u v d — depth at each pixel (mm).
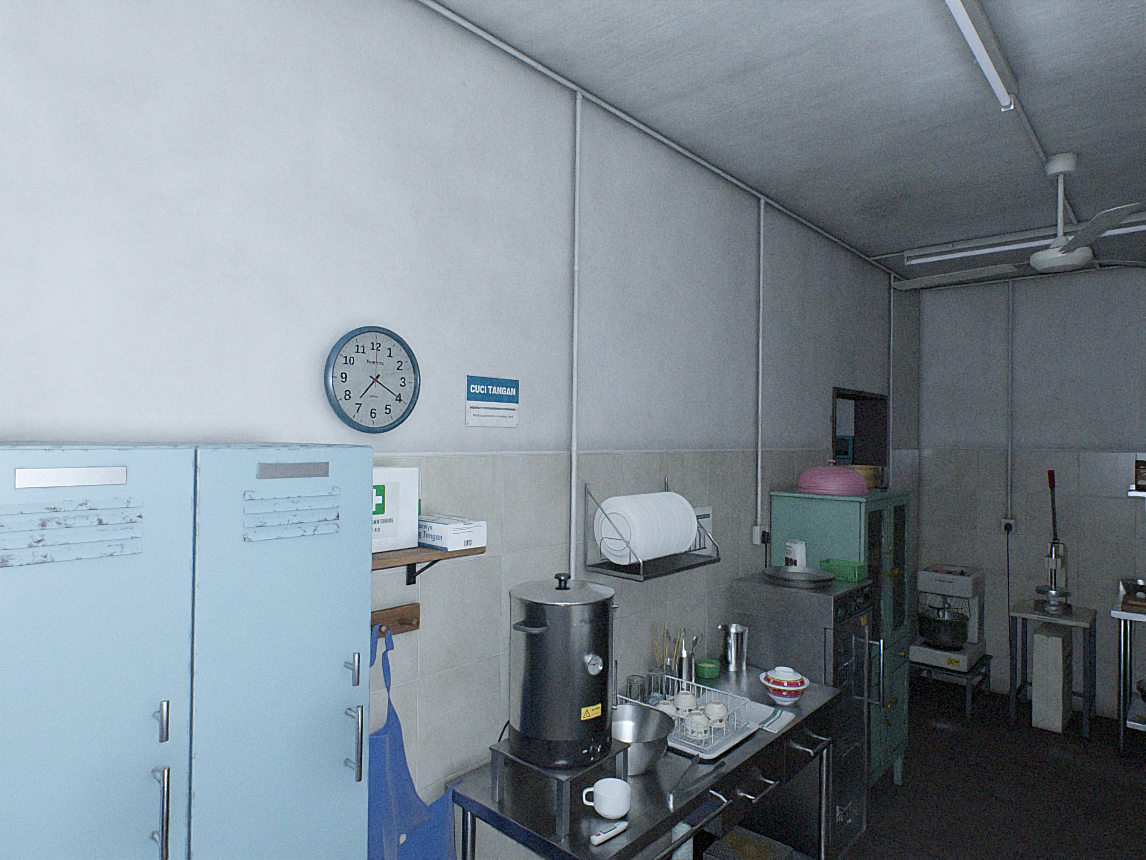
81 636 931
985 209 3488
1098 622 4583
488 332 2041
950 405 5200
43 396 1246
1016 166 2937
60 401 1265
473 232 1997
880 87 2293
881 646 2986
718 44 2054
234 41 1494
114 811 960
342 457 1218
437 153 1900
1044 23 1931
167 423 1398
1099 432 4599
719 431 3056
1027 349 4878
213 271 1463
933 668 4623
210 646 1054
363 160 1729
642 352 2621
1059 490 4736
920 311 5351
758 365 3310
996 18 1911
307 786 1171
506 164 2093
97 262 1307
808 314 3774
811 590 2814
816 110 2459
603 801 1735
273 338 1560
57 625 911
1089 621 4221
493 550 2051
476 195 2005
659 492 2699
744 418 3230
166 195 1395
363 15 1728
